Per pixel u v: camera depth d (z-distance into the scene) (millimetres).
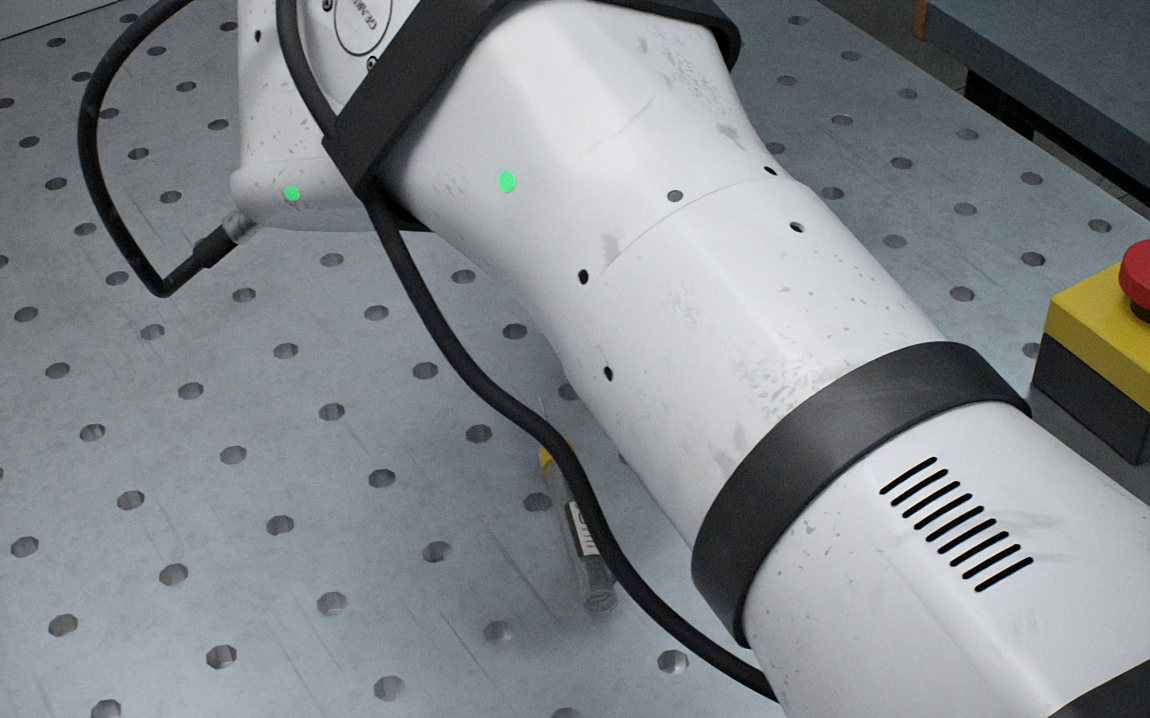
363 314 779
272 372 750
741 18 982
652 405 361
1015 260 797
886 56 945
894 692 308
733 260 359
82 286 803
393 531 673
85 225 845
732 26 444
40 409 735
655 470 366
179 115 919
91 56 973
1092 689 278
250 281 801
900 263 797
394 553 664
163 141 899
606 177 379
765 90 920
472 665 619
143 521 681
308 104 419
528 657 621
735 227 364
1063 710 275
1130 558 311
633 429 369
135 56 971
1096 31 1017
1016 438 333
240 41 492
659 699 605
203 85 943
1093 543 312
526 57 389
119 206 853
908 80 924
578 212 380
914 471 322
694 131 387
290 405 732
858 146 875
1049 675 286
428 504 684
